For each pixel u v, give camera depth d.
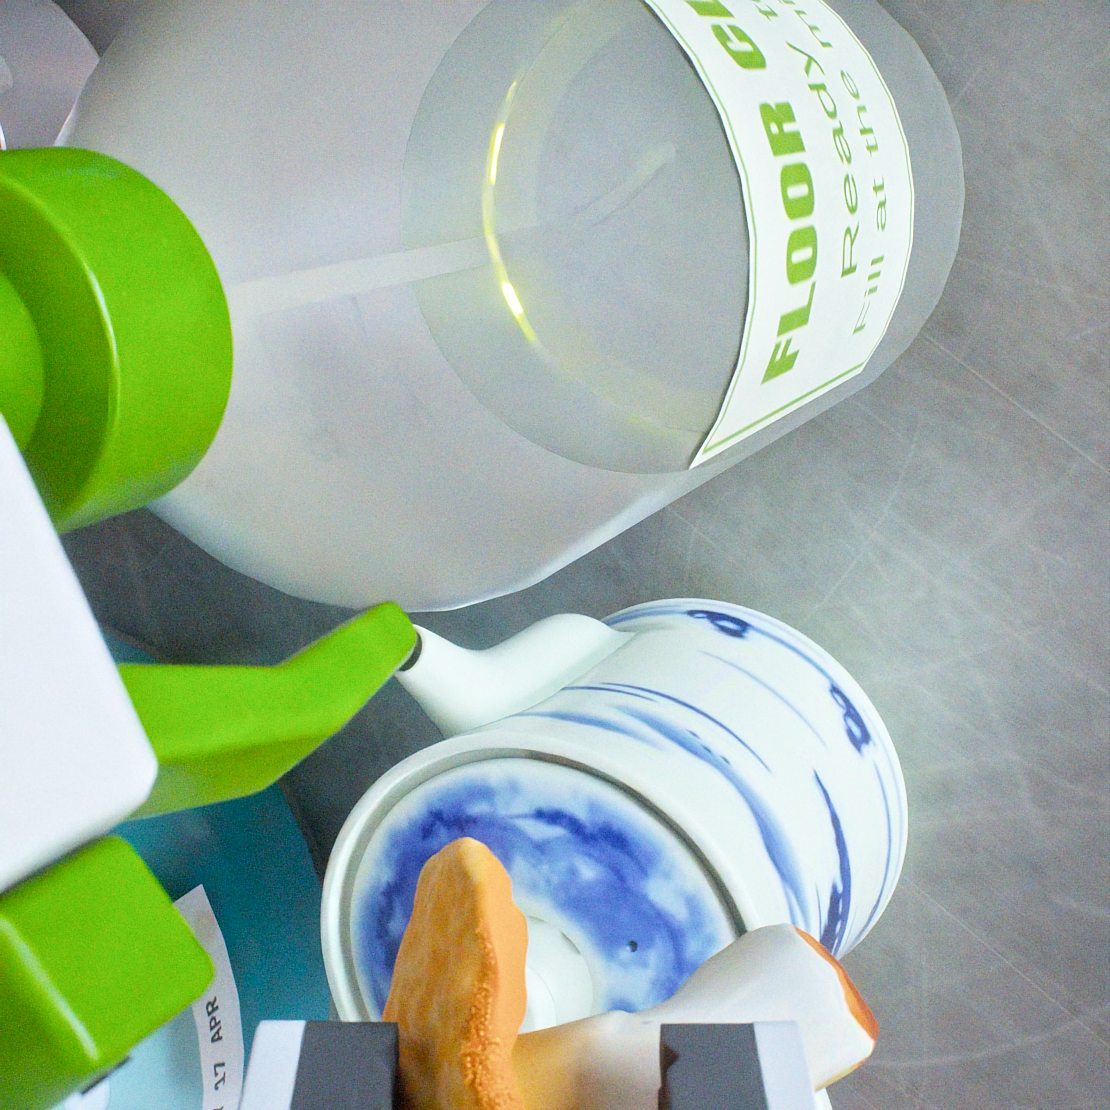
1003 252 0.350
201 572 0.439
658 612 0.377
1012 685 0.368
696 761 0.315
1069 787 0.368
